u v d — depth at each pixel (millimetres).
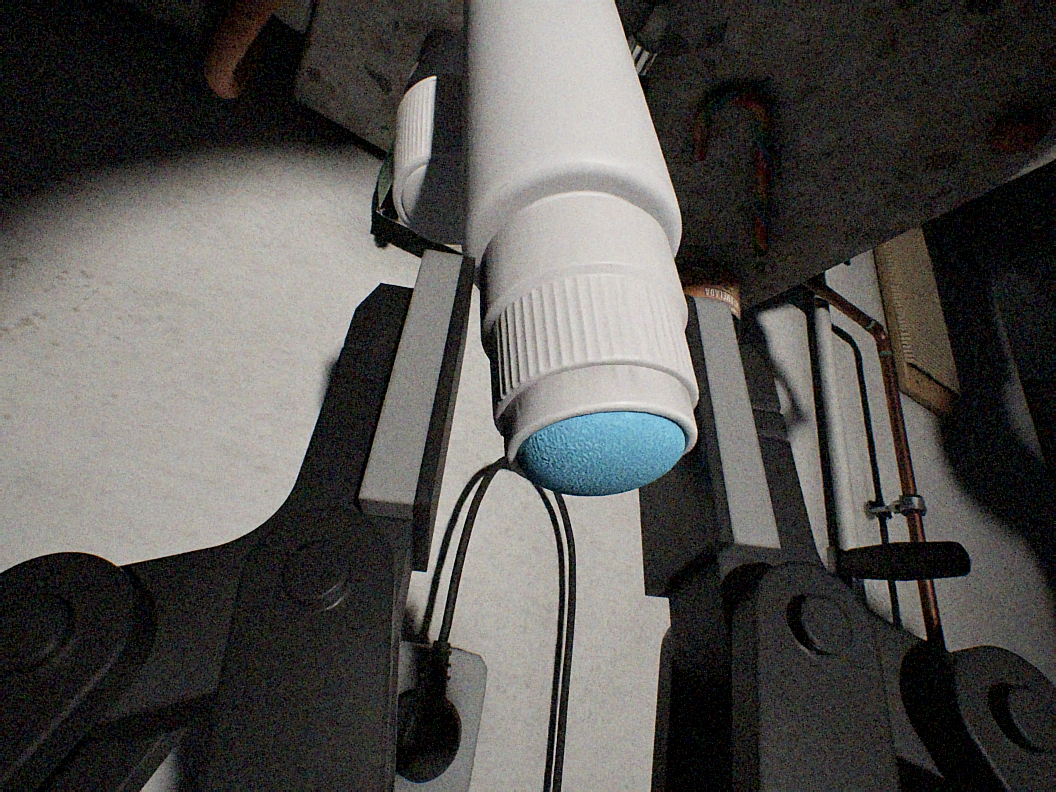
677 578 65
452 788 290
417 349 61
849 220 425
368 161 438
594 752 386
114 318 308
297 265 378
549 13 85
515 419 58
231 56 293
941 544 388
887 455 777
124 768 50
